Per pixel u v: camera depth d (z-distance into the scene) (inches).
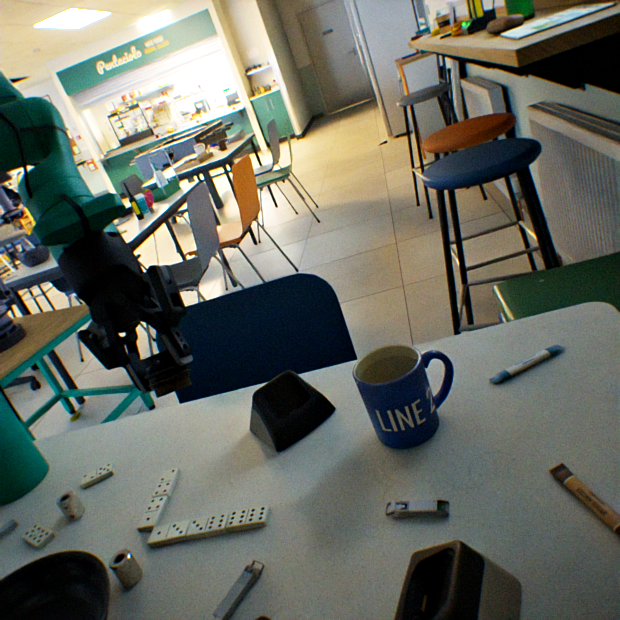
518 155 57.83
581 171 66.50
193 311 43.39
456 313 66.82
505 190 119.48
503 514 19.94
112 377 119.29
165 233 244.02
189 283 101.93
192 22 362.94
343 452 26.00
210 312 43.23
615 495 19.07
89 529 27.38
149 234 104.93
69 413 110.38
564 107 78.12
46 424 109.48
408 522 21.07
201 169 166.09
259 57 390.34
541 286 45.35
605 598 16.17
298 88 426.61
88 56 378.50
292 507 23.91
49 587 23.87
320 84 455.79
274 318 42.69
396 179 188.85
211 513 25.35
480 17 76.46
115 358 23.57
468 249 115.23
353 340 97.04
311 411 28.42
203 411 33.92
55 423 108.46
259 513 23.79
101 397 111.97
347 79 452.28
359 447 25.93
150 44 371.14
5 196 69.55
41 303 205.06
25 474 32.23
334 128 369.64
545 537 18.56
